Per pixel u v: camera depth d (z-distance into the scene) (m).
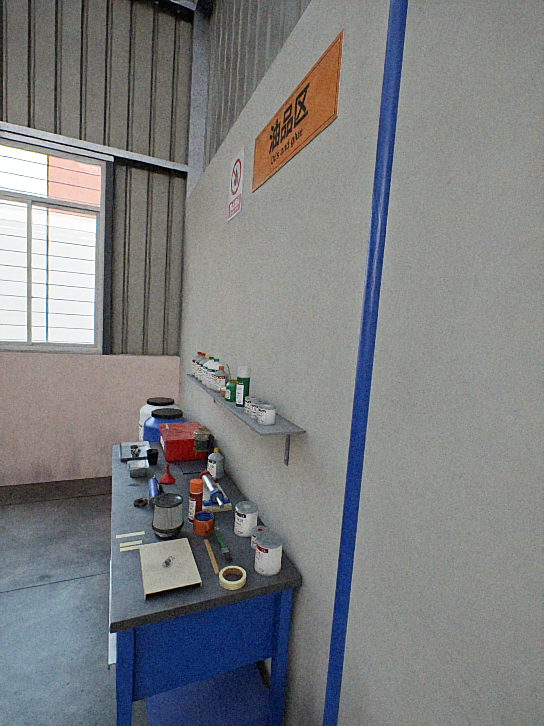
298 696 1.506
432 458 0.903
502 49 0.756
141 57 3.954
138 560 1.484
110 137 3.933
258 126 2.072
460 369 0.835
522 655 0.696
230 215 2.530
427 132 0.937
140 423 3.587
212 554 1.550
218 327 2.776
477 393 0.795
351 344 1.220
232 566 1.451
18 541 2.898
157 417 3.115
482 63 0.798
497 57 0.766
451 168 0.868
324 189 1.398
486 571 0.767
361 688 1.134
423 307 0.939
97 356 3.998
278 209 1.792
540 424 0.676
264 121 1.988
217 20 3.712
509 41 0.743
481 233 0.793
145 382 4.233
